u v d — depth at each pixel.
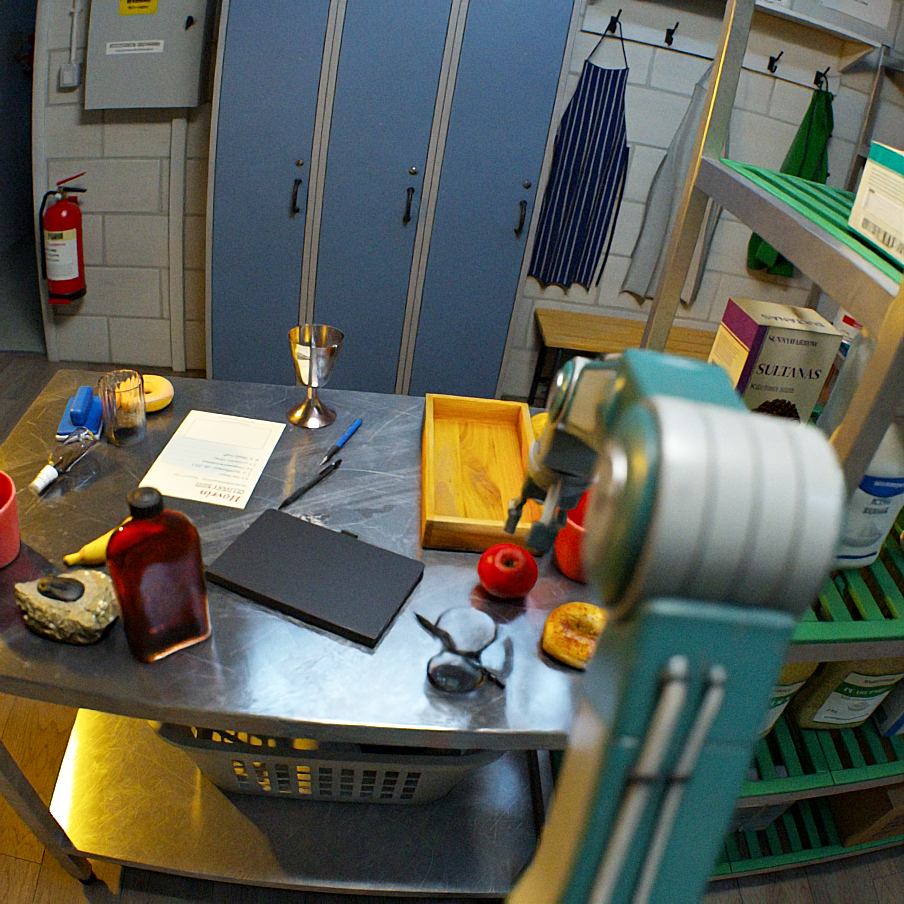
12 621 0.724
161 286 2.638
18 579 0.777
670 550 0.265
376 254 2.137
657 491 0.270
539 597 0.886
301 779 1.132
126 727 1.271
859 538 0.791
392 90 1.836
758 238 2.529
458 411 1.160
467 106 1.872
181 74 2.045
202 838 1.107
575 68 2.204
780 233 0.713
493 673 0.780
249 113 1.851
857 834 1.230
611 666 0.298
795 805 1.529
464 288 2.214
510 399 2.972
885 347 0.530
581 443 0.675
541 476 0.705
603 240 2.554
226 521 0.924
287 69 1.779
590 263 2.630
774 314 0.960
